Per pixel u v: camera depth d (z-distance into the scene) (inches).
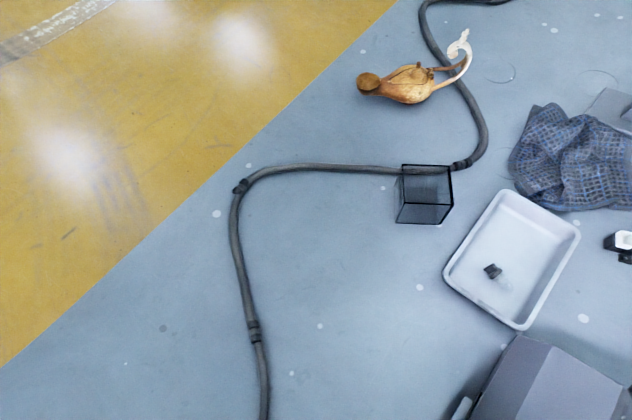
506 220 26.67
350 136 30.11
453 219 26.86
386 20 35.62
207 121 67.46
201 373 22.91
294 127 30.59
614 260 25.40
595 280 24.85
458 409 20.05
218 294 24.91
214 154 64.45
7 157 64.88
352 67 33.21
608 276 24.95
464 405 20.09
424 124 30.44
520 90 31.71
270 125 30.72
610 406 17.34
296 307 24.44
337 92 32.05
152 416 22.00
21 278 55.86
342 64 33.38
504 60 33.17
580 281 24.83
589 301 24.29
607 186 26.61
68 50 75.39
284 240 26.43
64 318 24.47
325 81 32.59
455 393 22.18
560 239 25.78
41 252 57.50
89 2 81.01
